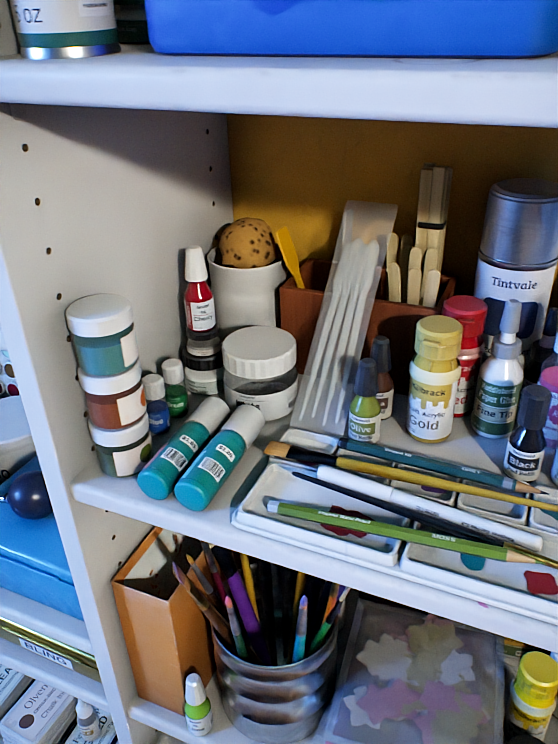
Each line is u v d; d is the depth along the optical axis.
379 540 0.415
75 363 0.461
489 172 0.528
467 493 0.435
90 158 0.436
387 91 0.255
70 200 0.426
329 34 0.289
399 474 0.448
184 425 0.492
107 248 0.470
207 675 0.638
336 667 0.615
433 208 0.523
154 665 0.591
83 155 0.429
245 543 0.430
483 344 0.506
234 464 0.470
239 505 0.447
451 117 0.251
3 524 0.632
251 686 0.550
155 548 0.602
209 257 0.593
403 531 0.402
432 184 0.514
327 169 0.582
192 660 0.597
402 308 0.524
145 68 0.294
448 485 0.438
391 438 0.513
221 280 0.574
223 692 0.595
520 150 0.511
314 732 0.601
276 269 0.572
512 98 0.239
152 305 0.538
